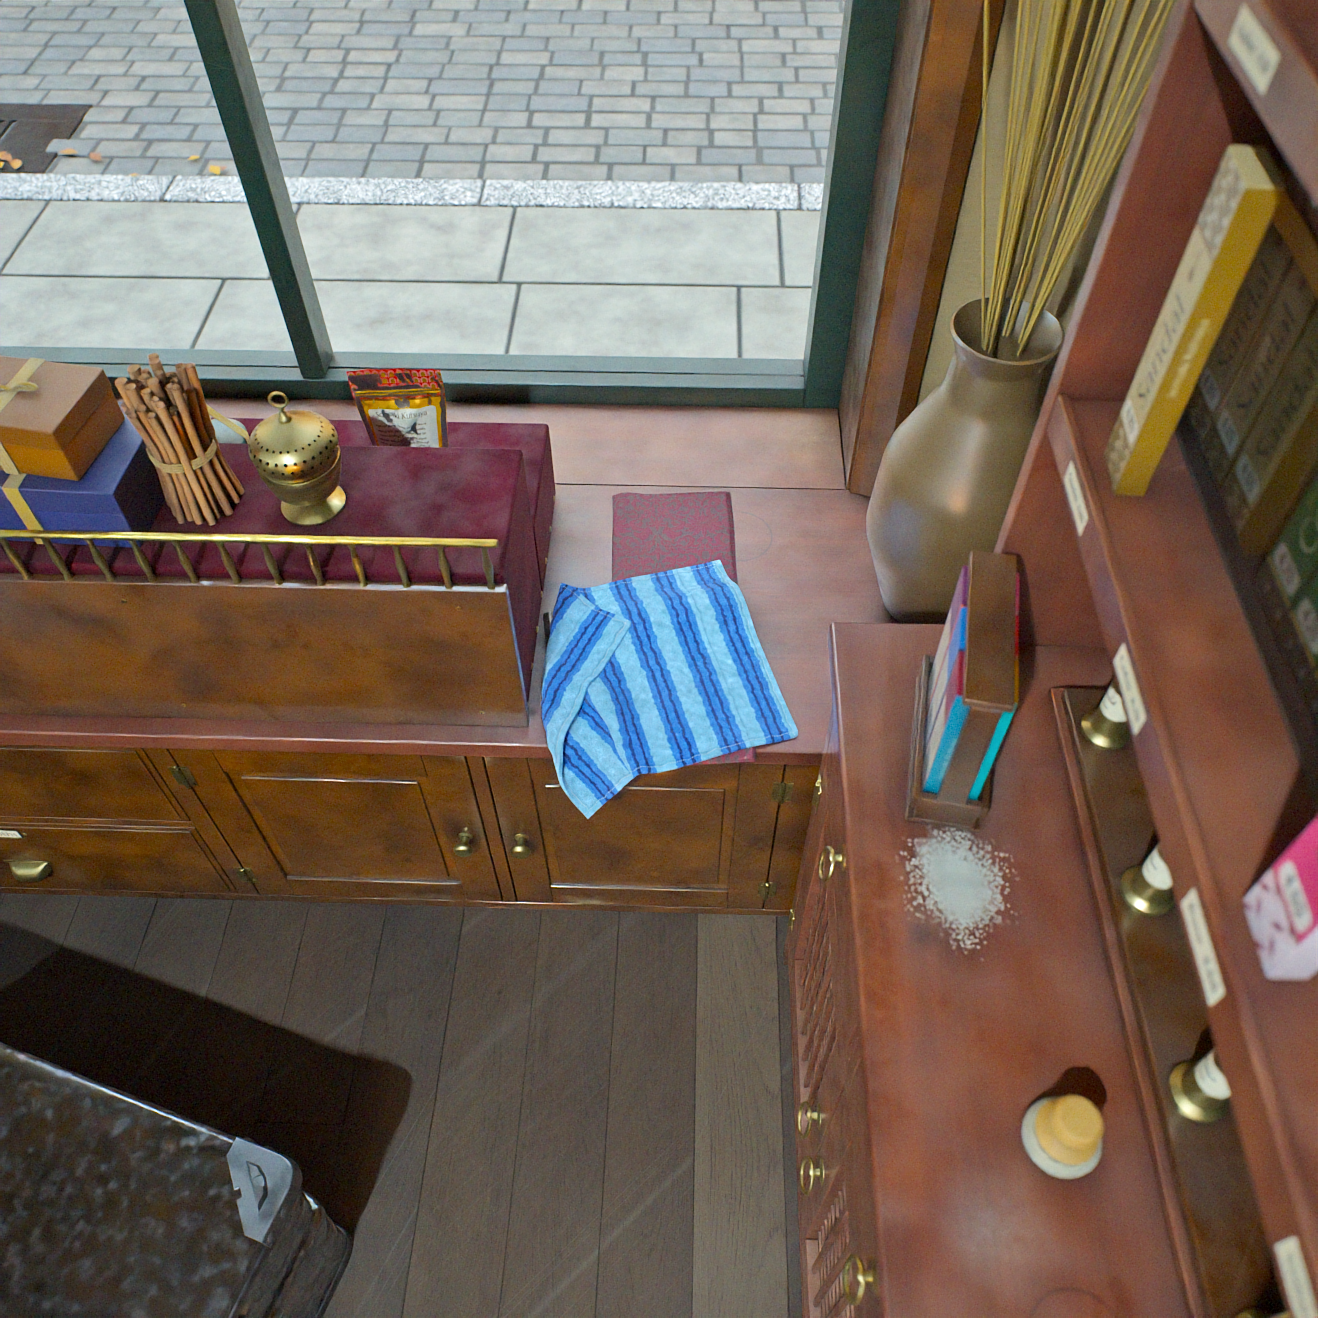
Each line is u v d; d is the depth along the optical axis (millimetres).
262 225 1517
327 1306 1457
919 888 948
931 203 1245
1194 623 730
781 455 1656
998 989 893
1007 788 1009
